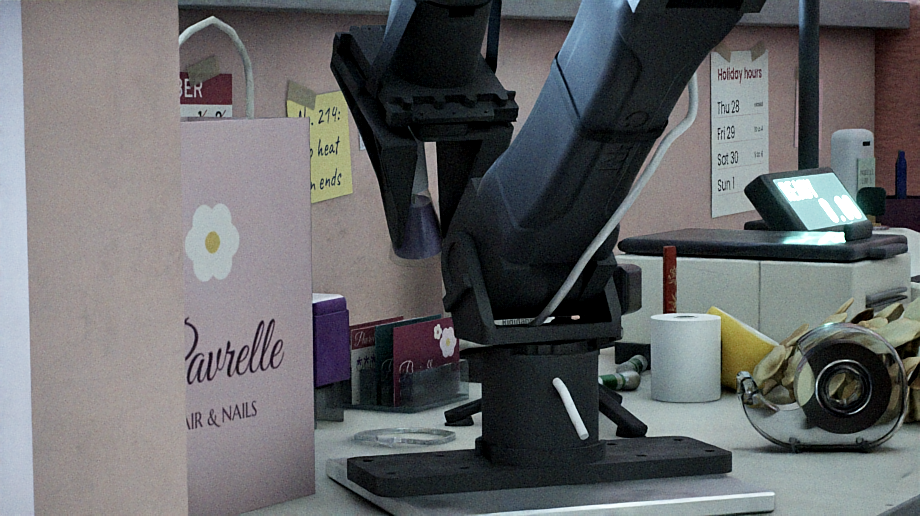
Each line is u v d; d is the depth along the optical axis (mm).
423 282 1730
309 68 1586
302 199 1210
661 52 1067
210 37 1486
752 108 2261
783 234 1734
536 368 1186
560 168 1131
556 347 1192
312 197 1593
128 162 909
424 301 1732
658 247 1697
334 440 1406
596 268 1198
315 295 1468
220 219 1153
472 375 1658
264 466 1192
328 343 1453
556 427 1189
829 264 1630
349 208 1637
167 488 939
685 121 1122
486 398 1206
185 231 1131
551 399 1187
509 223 1170
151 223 924
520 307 1208
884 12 2465
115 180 903
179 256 941
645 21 1044
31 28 856
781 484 1246
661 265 1696
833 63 2450
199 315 1142
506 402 1193
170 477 941
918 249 1889
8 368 868
